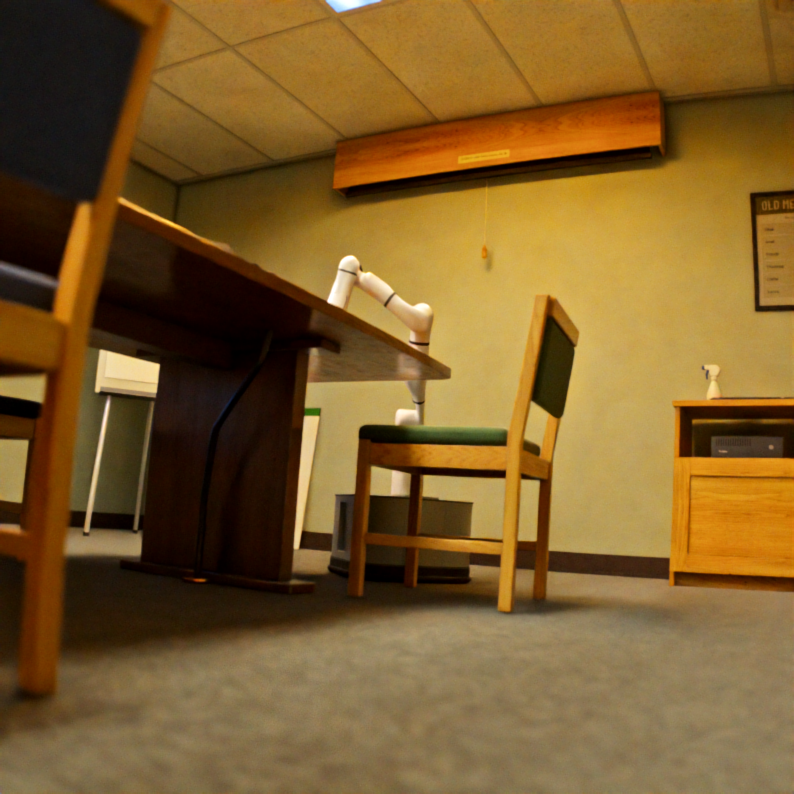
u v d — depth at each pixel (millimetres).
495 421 4193
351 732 828
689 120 3930
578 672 1242
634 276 3956
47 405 889
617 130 3956
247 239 5210
